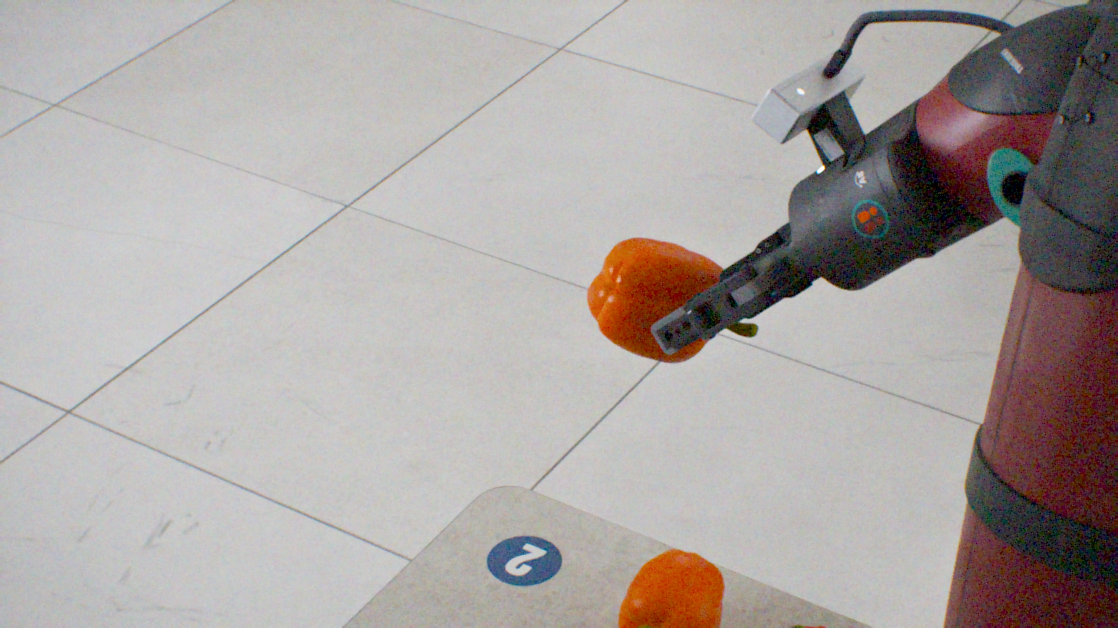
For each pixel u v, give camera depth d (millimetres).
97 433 2902
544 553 1568
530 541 1579
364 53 3847
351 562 2674
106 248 3298
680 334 1255
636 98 3697
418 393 2974
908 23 3934
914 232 1127
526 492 1629
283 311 3148
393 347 3068
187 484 2808
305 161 3520
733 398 2959
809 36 3892
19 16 3983
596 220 3358
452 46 3869
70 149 3559
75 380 3005
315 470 2830
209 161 3522
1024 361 714
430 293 3186
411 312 3143
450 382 2995
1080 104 688
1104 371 683
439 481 2809
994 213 1140
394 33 3914
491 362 3035
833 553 2682
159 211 3389
